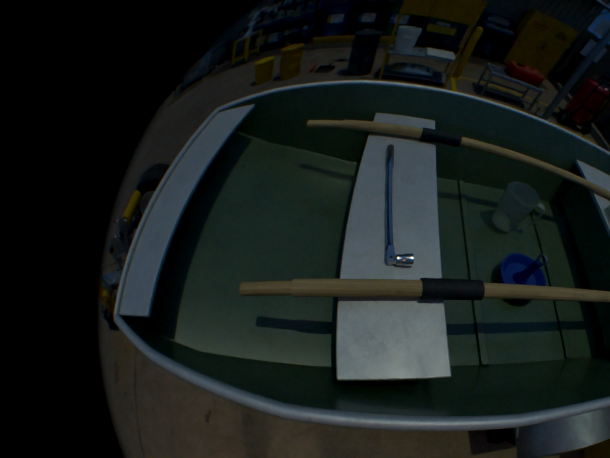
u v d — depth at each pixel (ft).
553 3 8.587
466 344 2.956
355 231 1.938
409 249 2.082
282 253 2.145
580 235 4.026
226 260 1.683
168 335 1.046
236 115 1.350
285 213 2.240
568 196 4.224
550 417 1.660
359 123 2.189
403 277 1.982
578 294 2.498
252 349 1.727
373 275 1.888
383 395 1.672
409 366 1.780
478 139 3.359
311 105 2.067
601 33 5.749
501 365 2.989
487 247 3.544
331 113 2.306
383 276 1.918
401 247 2.059
